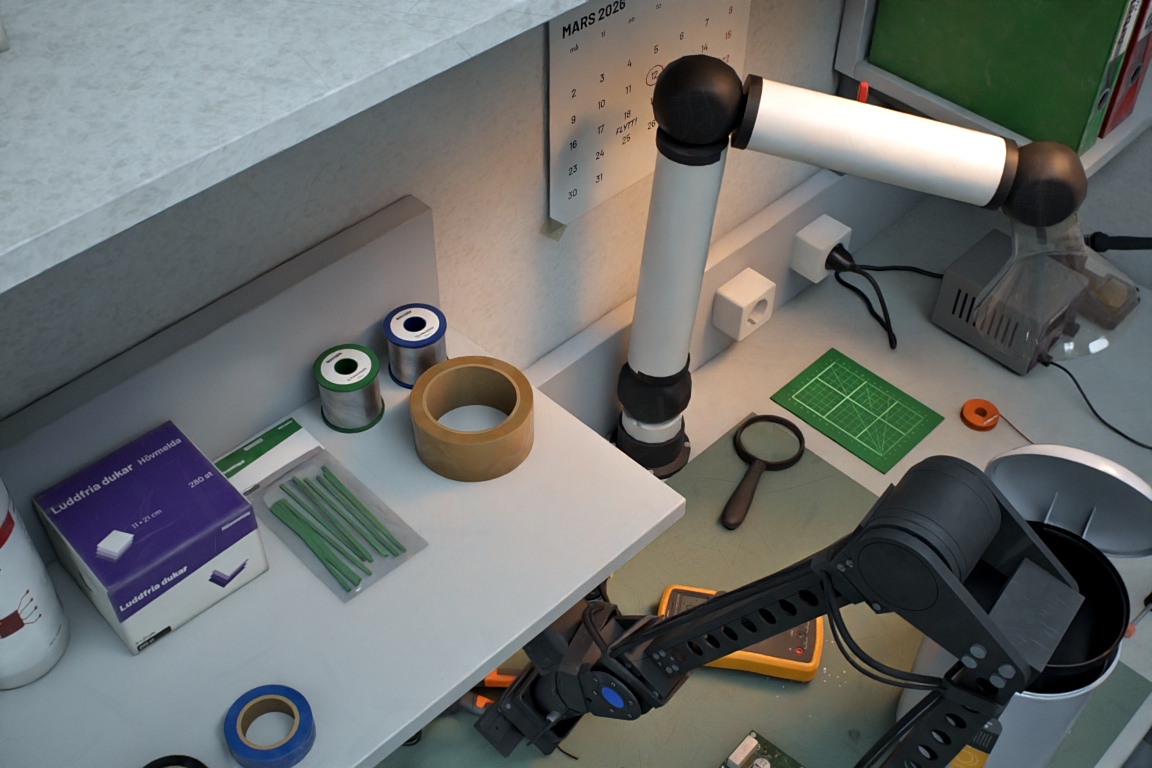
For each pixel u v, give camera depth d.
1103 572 1.128
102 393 0.959
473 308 1.301
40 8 0.613
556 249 1.352
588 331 1.466
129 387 0.974
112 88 0.563
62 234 0.499
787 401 1.625
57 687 0.928
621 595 1.415
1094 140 1.422
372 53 0.584
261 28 0.599
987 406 1.611
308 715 0.895
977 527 0.762
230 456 1.083
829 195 1.681
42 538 0.989
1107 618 1.127
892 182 1.214
